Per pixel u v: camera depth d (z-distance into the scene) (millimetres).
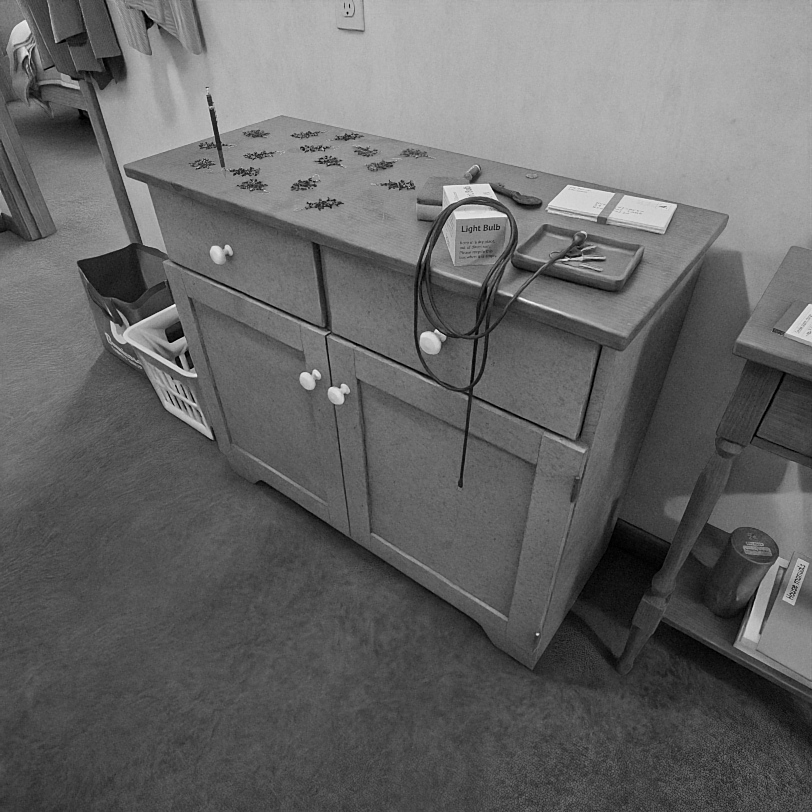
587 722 1096
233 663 1194
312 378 1027
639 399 926
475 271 730
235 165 1047
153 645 1225
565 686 1148
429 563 1181
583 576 1236
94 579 1349
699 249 770
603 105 910
